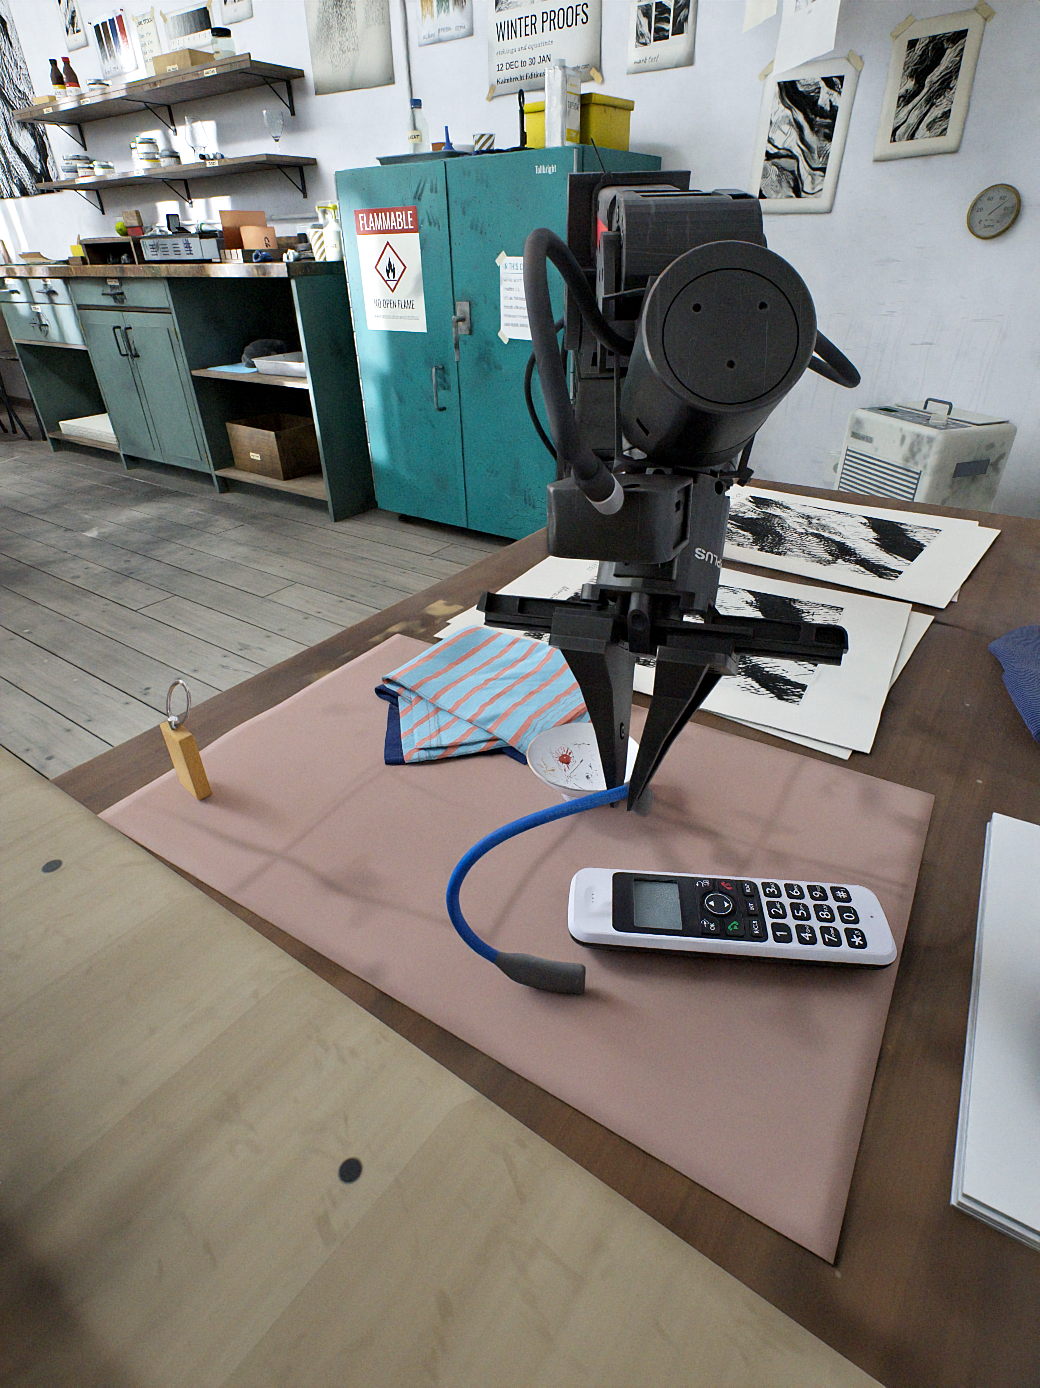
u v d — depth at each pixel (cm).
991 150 174.8
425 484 263.0
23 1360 5.2
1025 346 187.6
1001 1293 24.6
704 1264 5.7
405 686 55.5
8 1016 7.6
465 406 236.9
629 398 29.6
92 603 226.3
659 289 25.2
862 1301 24.5
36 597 231.3
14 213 427.1
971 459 171.5
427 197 210.9
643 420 29.0
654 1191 27.4
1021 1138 27.9
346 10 252.6
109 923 8.6
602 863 41.8
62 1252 5.8
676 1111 29.8
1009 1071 30.2
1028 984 33.7
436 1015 33.8
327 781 48.7
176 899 8.9
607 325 30.8
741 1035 32.6
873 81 181.5
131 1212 6.0
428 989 35.0
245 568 248.7
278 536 276.3
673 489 23.9
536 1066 31.6
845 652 31.3
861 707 54.9
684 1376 5.1
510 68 229.5
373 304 239.8
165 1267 5.7
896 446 178.8
